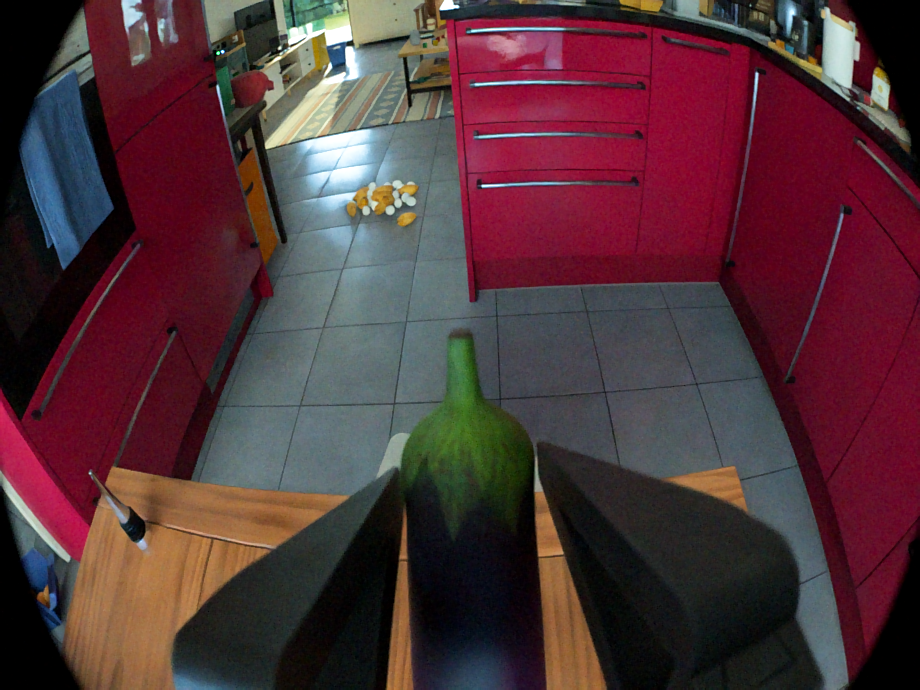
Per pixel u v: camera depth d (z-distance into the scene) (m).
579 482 0.086
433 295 1.732
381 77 4.249
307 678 0.051
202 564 0.276
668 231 1.467
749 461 1.117
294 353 1.594
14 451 0.553
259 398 1.461
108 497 0.245
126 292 0.907
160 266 1.061
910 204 0.473
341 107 3.650
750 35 1.028
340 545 0.076
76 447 0.684
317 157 2.874
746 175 1.234
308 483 1.230
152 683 0.204
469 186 1.409
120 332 0.883
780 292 1.103
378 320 1.667
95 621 0.226
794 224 0.985
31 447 0.526
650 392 1.335
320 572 0.067
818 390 0.910
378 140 2.920
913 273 0.494
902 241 0.521
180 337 1.174
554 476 0.103
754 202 1.208
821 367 0.895
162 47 0.919
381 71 4.481
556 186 1.397
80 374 0.720
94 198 0.698
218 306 1.399
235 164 1.418
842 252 0.767
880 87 0.638
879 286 0.626
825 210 0.820
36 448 0.543
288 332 1.675
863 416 0.698
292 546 0.076
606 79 1.172
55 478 0.594
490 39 1.123
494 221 1.482
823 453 0.871
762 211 1.163
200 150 1.230
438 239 1.988
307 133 3.282
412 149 2.729
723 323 1.499
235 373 1.554
